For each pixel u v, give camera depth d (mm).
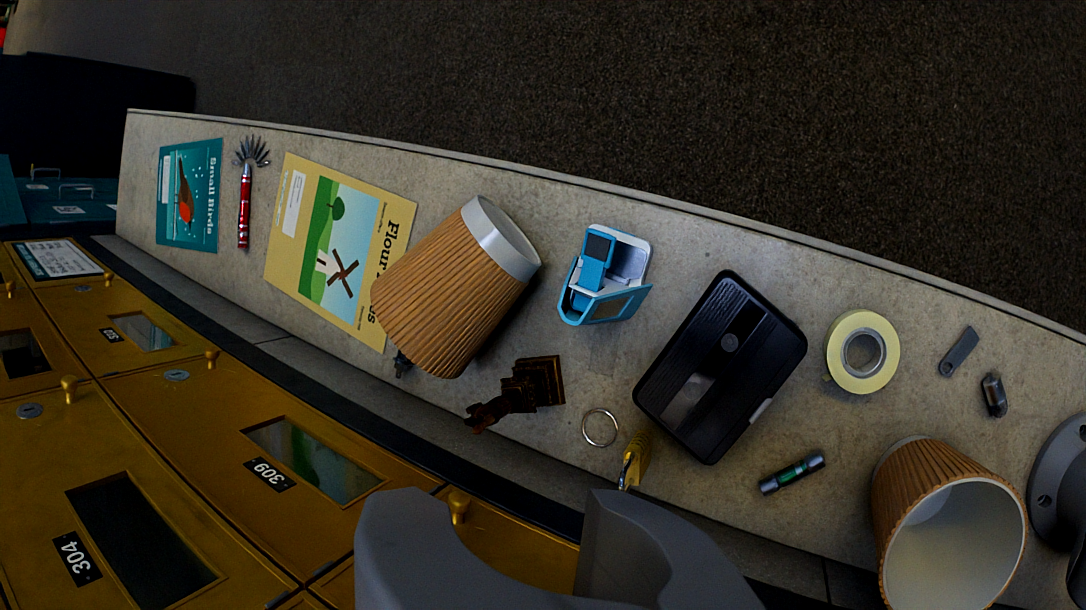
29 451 226
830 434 346
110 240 725
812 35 896
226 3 1611
